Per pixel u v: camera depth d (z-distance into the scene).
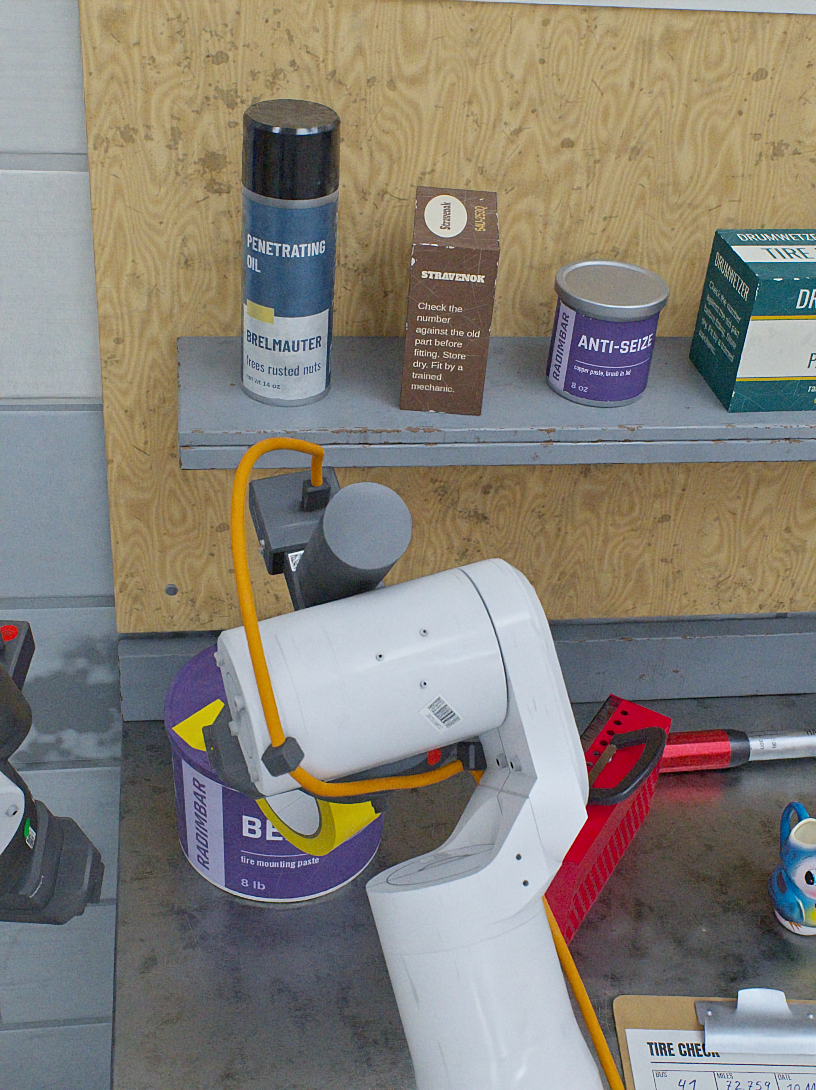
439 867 0.540
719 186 1.089
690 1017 1.083
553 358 1.055
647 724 1.191
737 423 1.020
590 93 1.031
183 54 0.974
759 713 1.388
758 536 1.299
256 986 1.081
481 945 0.510
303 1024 1.056
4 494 1.187
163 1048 1.031
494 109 1.028
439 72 1.006
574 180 1.069
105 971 1.564
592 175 1.069
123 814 1.218
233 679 0.519
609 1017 1.081
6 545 1.217
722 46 1.024
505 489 1.228
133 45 0.966
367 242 1.075
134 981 1.077
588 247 1.103
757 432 1.021
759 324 1.015
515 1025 0.511
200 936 1.117
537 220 1.084
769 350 1.030
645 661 1.361
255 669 0.495
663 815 1.263
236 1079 1.014
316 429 0.970
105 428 1.138
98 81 0.977
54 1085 1.671
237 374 1.051
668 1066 1.044
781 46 1.030
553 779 0.522
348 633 0.515
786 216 1.112
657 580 1.313
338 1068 1.028
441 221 0.985
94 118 0.991
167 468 1.168
